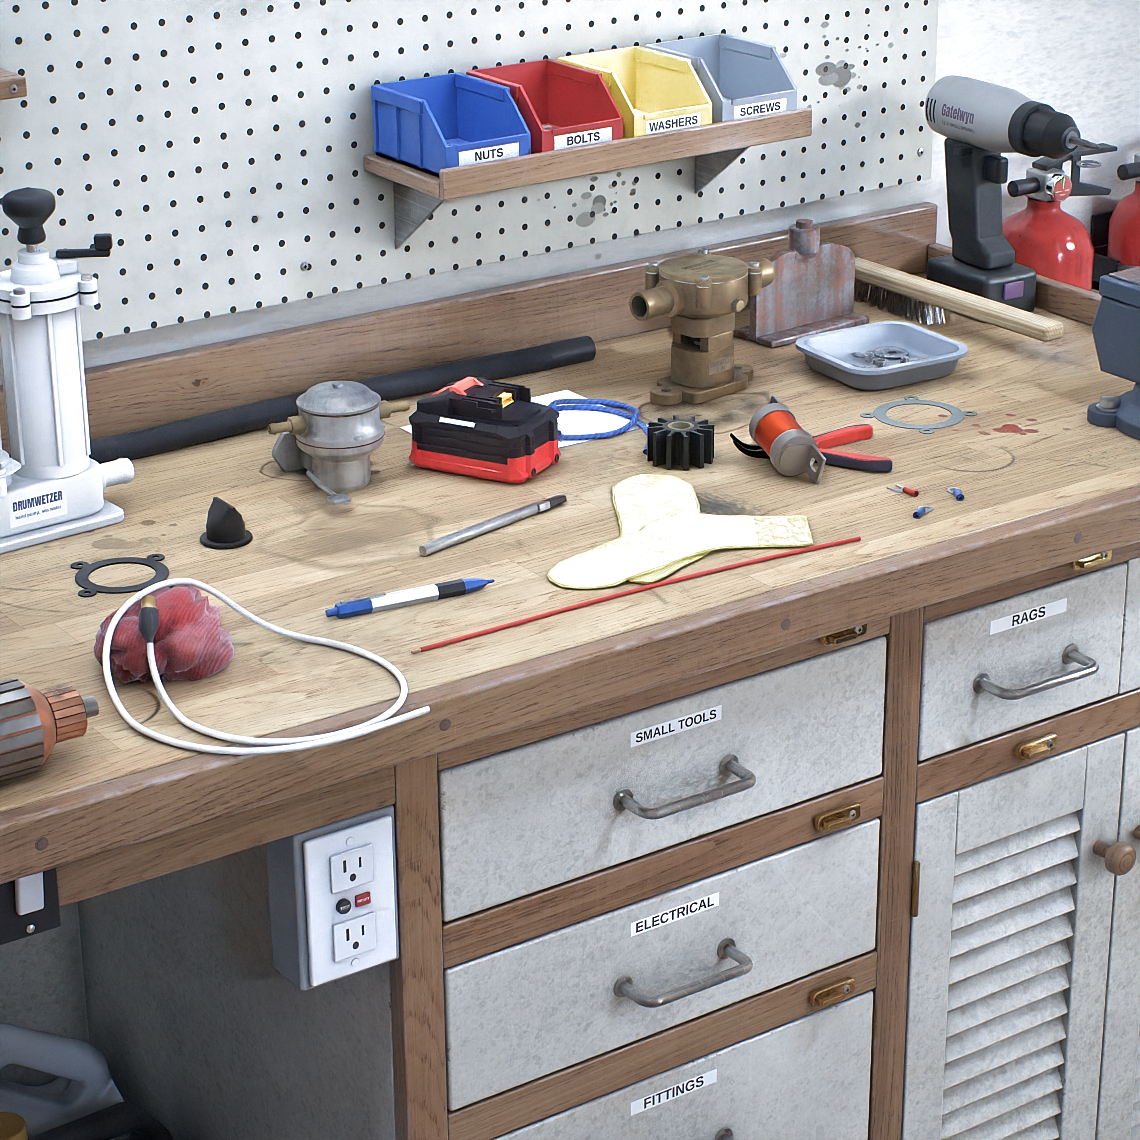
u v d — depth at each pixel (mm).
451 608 2027
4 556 2131
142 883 2355
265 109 2344
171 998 2358
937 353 2557
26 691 1755
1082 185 2858
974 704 2248
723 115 2475
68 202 2265
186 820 1790
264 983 2189
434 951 1993
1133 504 2233
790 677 2117
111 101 2259
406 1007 1994
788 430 2271
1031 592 2249
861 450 2342
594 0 2504
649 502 2220
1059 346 2611
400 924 1969
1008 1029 2410
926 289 2662
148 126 2285
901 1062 2333
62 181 2256
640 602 2035
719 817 2119
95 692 1894
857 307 2737
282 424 2232
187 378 2386
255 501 2239
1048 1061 2456
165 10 2262
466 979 2020
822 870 2204
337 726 1840
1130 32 2945
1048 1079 2468
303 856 1900
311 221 2404
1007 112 2605
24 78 2151
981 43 2826
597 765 2030
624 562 2095
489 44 2454
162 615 1895
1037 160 2837
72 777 1771
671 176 2617
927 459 2320
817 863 2198
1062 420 2411
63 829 1737
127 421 2364
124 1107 2327
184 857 1841
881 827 2231
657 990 2138
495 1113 2078
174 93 2290
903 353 2577
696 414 2434
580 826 2039
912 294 2678
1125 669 2348
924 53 2754
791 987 2225
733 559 2113
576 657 1943
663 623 1998
